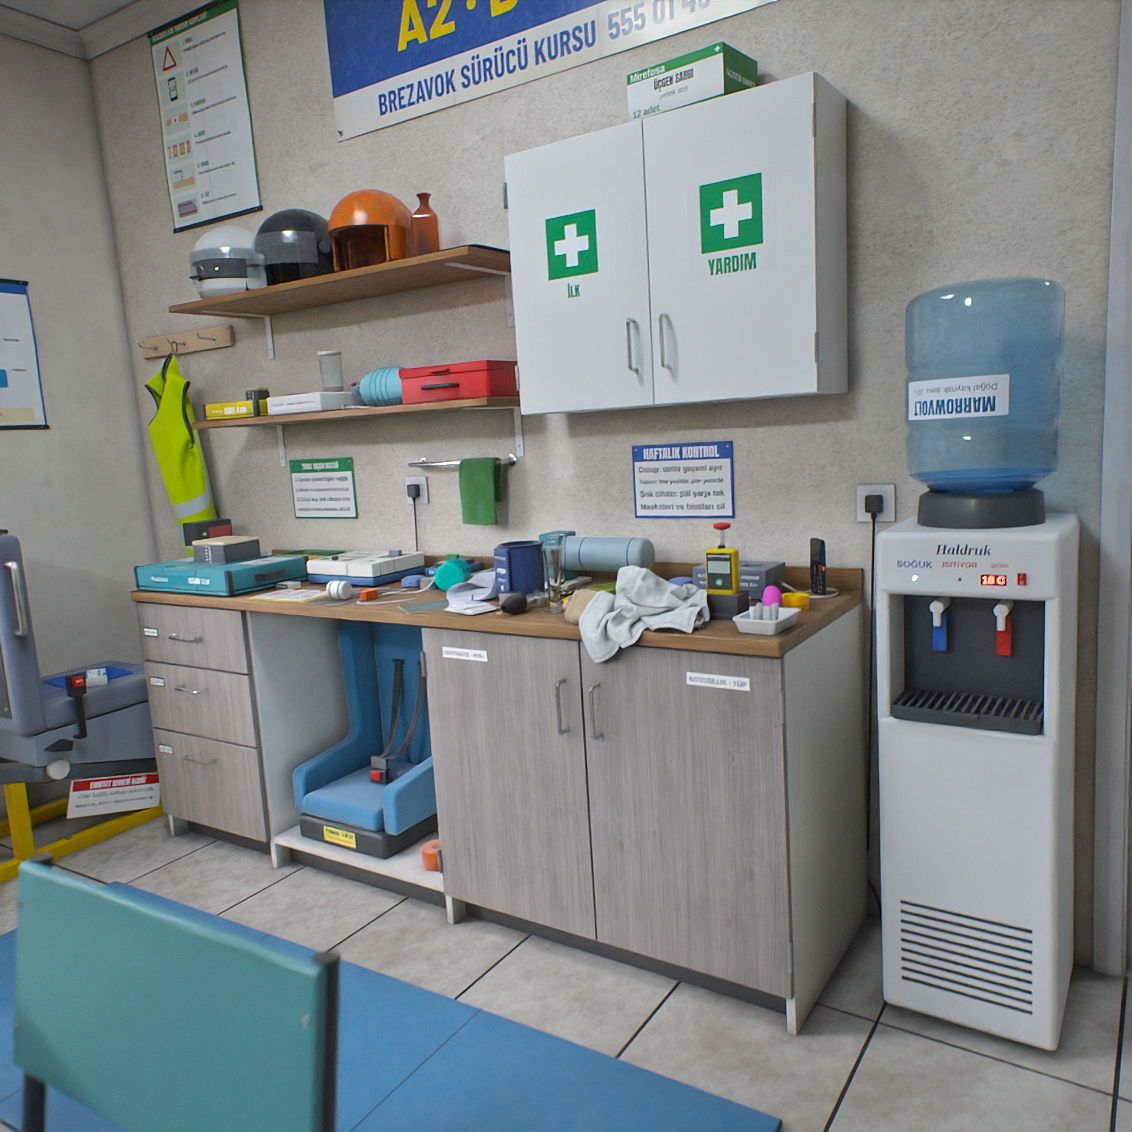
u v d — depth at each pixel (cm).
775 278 192.9
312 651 277.1
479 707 213.6
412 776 252.0
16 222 320.1
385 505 294.0
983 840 173.5
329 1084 71.3
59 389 333.3
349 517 303.1
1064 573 163.0
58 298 332.2
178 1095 78.7
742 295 197.4
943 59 188.9
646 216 207.1
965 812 174.5
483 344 262.8
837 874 204.2
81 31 328.7
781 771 174.3
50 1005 89.1
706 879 187.2
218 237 280.0
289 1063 71.4
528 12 238.2
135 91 328.0
